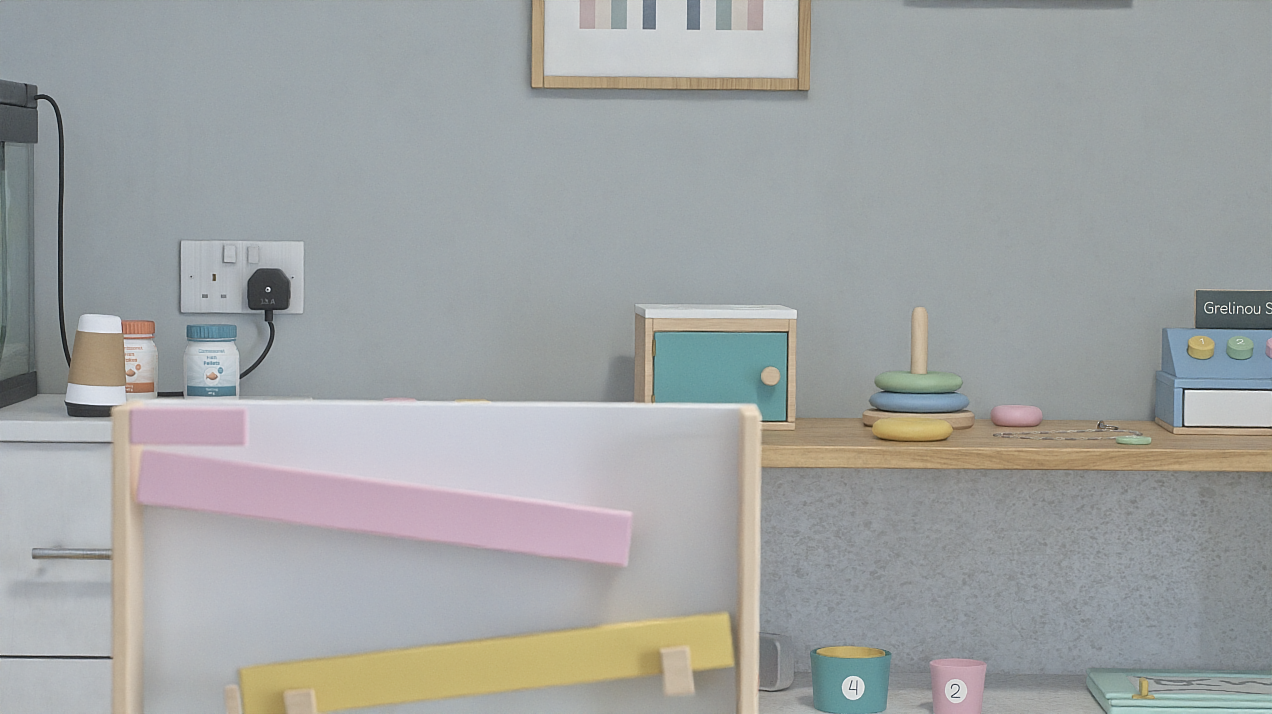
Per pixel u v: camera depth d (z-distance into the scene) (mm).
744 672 1741
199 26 3691
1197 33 3697
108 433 3276
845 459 3293
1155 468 3295
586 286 3710
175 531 1790
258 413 1786
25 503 3291
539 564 1792
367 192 3702
